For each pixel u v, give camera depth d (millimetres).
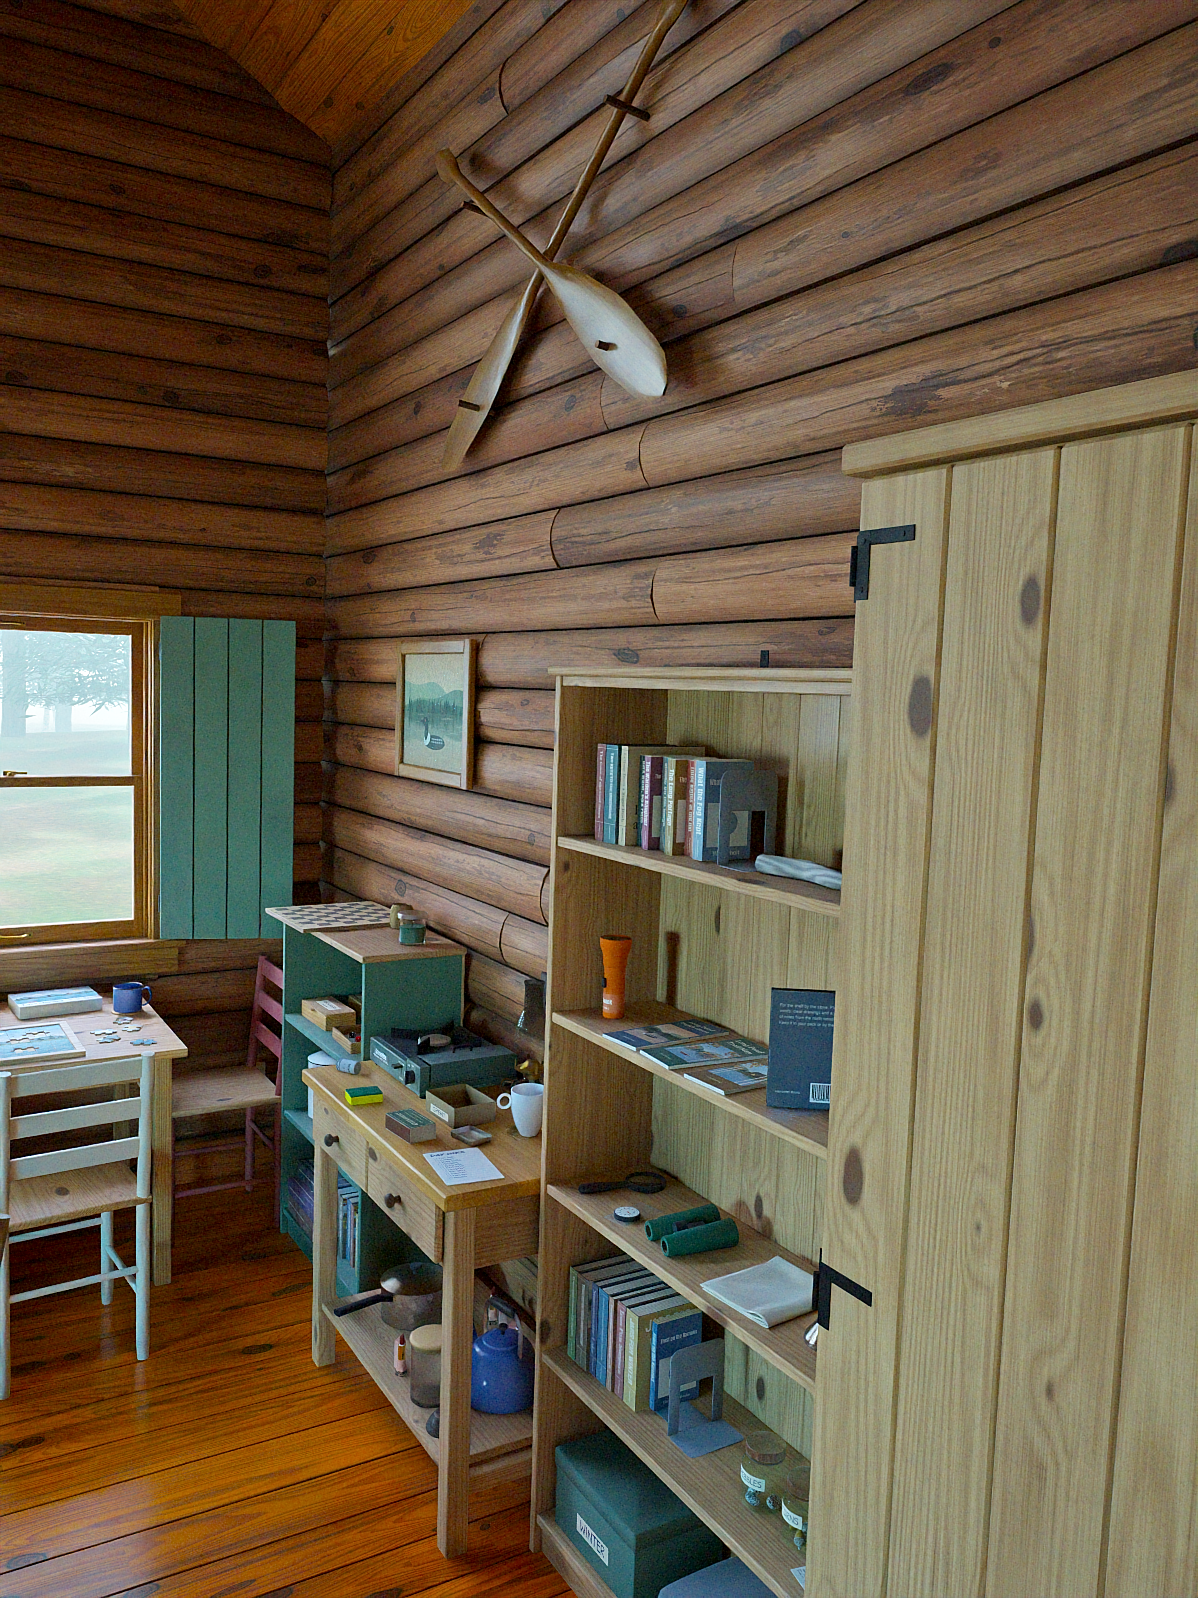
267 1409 3111
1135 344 1700
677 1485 2165
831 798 2166
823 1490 1306
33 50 3908
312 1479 2851
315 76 4079
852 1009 1255
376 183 4060
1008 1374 1093
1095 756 1005
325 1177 3266
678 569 2642
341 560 4437
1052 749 1041
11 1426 3006
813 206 2266
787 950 2275
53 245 4008
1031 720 1059
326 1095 3110
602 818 2418
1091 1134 1015
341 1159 3049
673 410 2682
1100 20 1731
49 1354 3327
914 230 2052
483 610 3438
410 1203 2674
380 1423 3069
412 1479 2858
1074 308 1790
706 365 2542
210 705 4243
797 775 2243
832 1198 1286
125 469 4157
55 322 4012
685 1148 2567
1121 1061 989
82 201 4033
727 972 2433
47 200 3974
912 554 1173
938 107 1989
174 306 4195
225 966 4507
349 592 4403
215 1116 4527
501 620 3367
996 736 1091
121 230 4080
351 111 4155
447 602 3640
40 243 3993
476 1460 2672
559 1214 2577
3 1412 3062
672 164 2624
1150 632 961
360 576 4252
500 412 3359
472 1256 2561
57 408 4032
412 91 3852
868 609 1225
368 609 4187
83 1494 2768
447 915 3674
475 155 3428
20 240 3972
